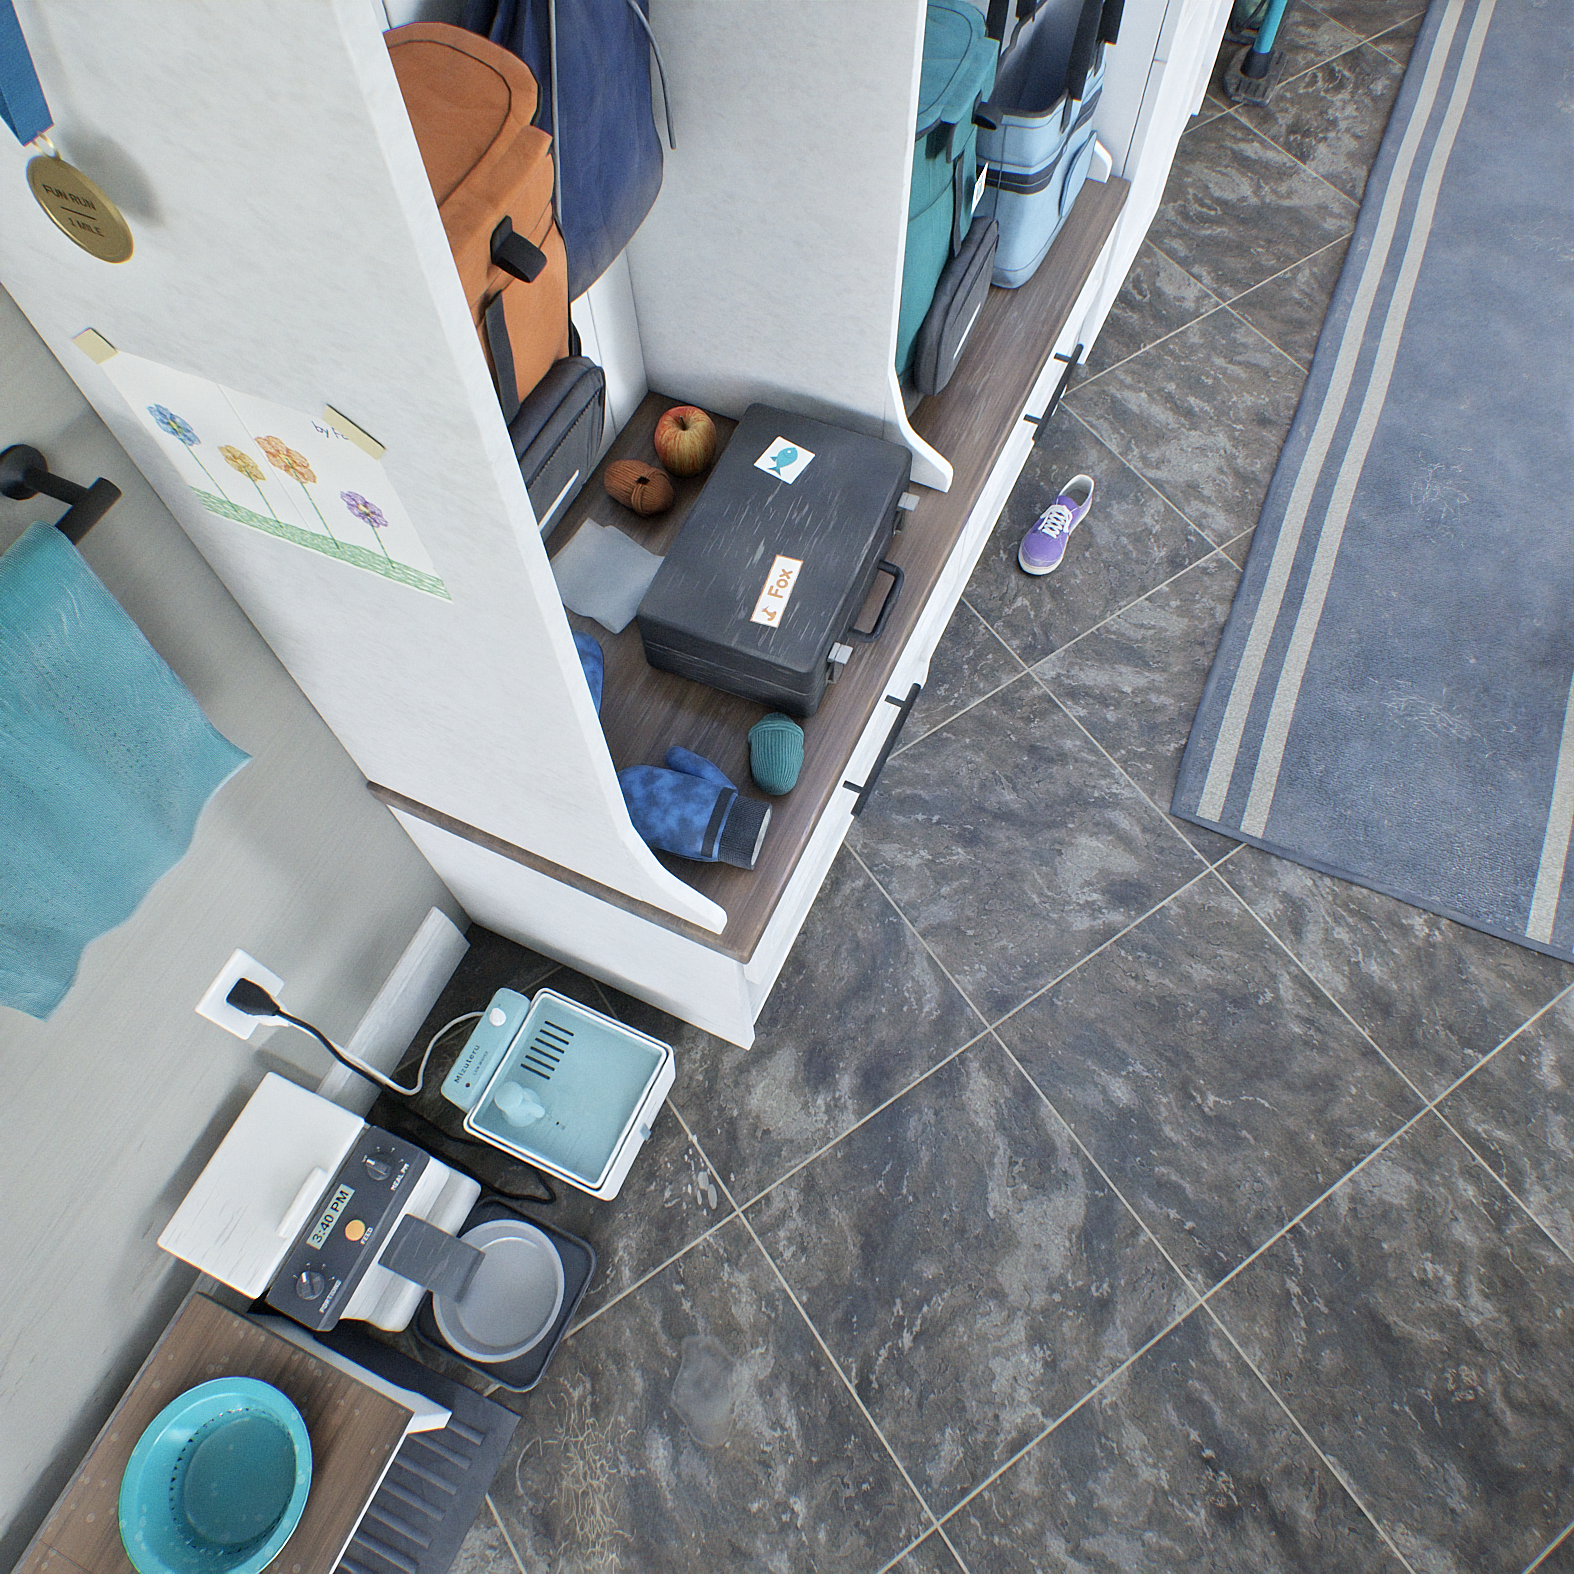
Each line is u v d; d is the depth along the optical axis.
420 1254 1.353
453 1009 1.632
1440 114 2.477
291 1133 1.230
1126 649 1.889
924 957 1.660
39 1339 1.119
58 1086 1.009
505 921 1.585
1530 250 2.290
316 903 1.282
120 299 0.650
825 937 1.674
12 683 0.708
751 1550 1.344
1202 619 1.913
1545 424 2.088
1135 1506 1.360
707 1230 1.499
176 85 0.485
